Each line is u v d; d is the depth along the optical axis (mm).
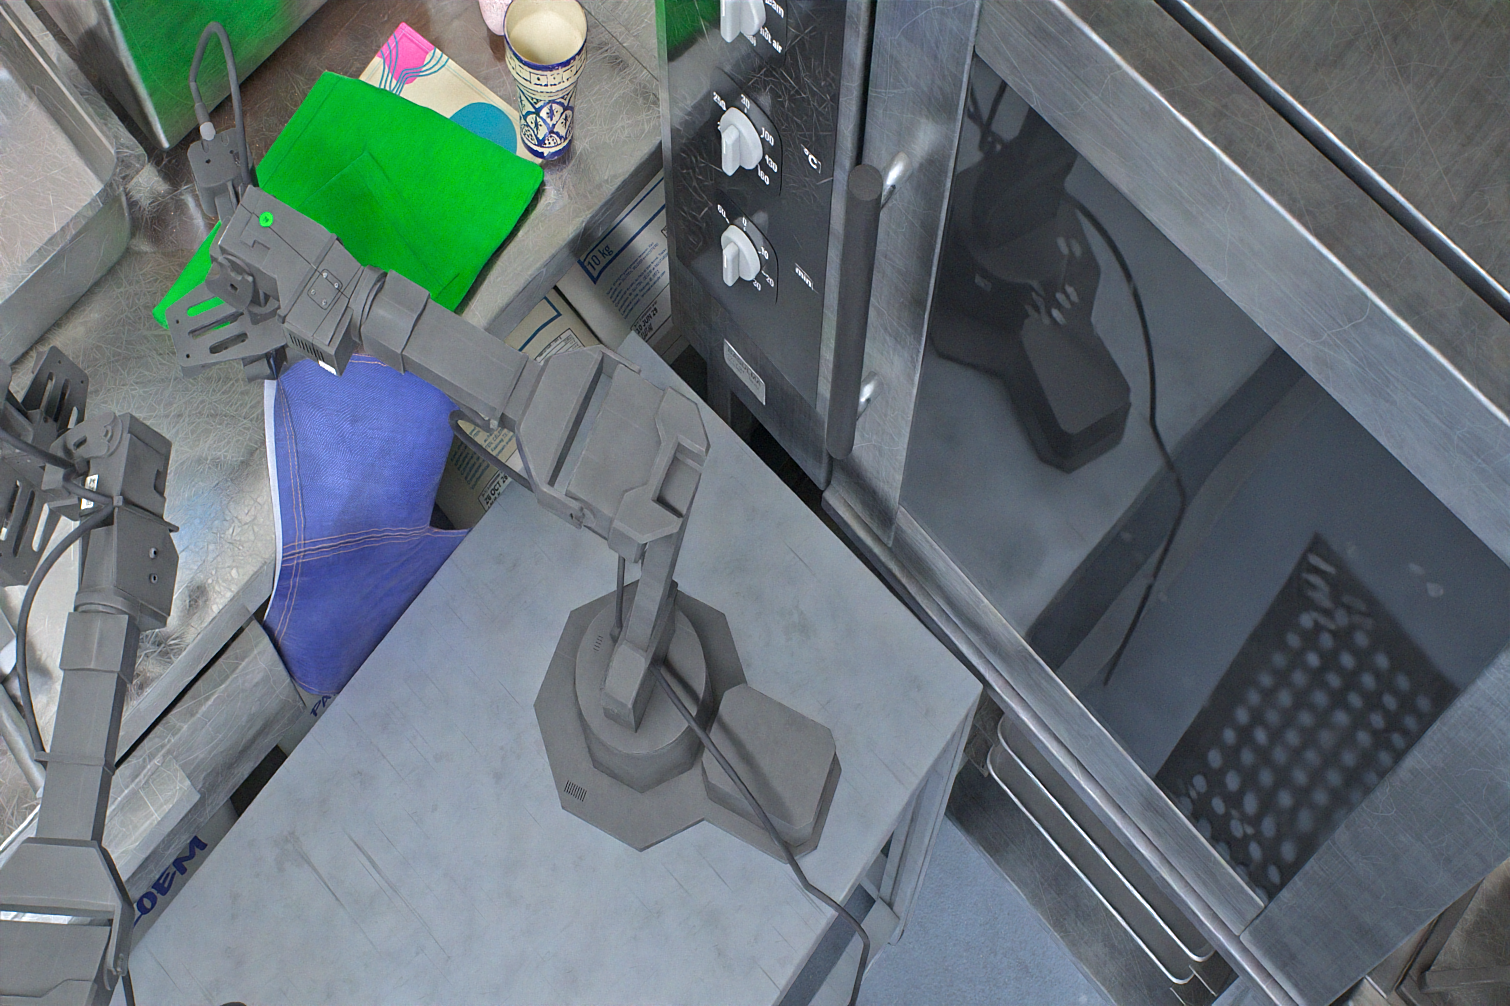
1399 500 978
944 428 1390
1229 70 953
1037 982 2200
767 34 1249
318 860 1509
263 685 1496
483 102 1597
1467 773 1073
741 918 1489
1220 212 958
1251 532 1118
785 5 1206
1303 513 1060
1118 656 1371
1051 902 2081
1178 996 1945
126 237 1524
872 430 1500
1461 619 994
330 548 1479
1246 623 1187
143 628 1210
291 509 1430
